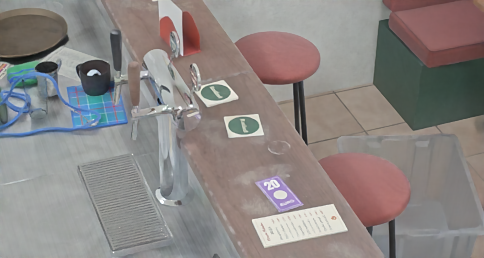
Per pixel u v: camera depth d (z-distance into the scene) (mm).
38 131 3122
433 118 4699
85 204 2851
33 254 2678
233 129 2775
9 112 3208
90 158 3022
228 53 3093
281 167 2647
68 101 3262
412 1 4683
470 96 4709
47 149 3054
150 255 2689
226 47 3121
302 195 2557
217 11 4457
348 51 4855
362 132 4684
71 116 3189
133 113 2569
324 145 4598
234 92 2923
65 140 3092
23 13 3711
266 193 2558
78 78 3370
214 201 2540
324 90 4938
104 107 3231
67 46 3536
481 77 4666
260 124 2796
